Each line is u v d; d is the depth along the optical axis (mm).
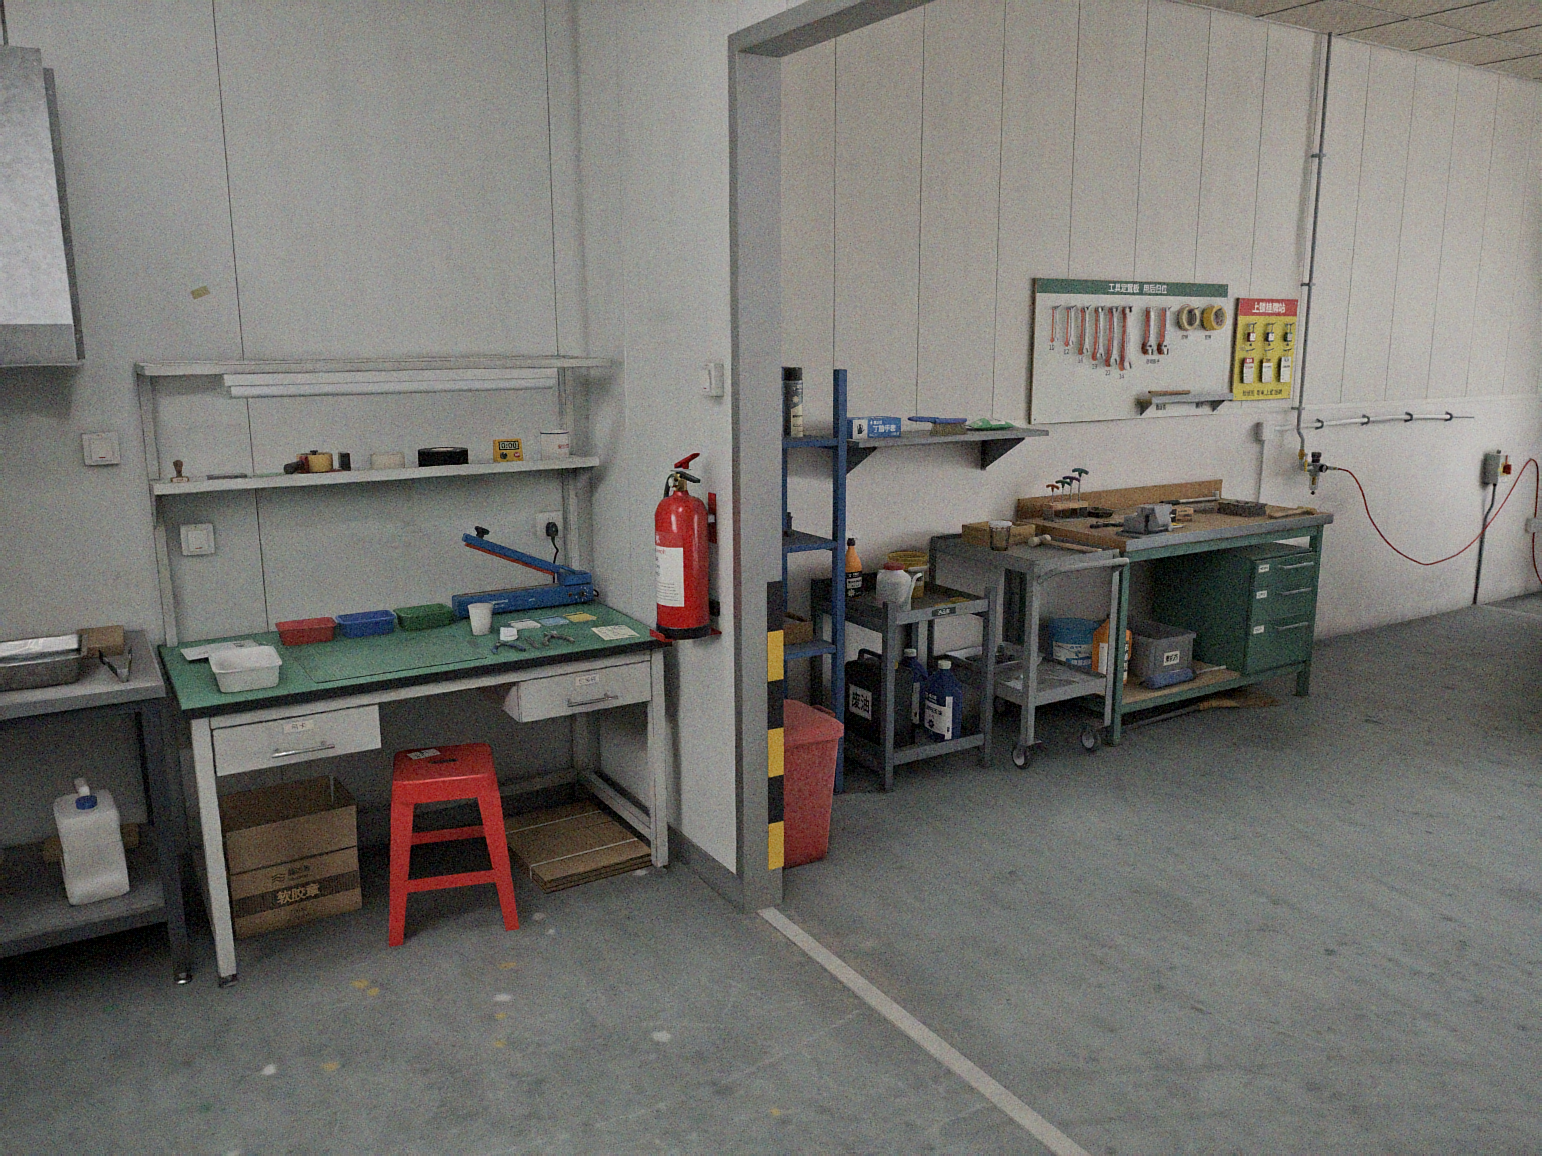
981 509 4924
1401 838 3849
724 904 3425
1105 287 5047
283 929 3278
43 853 3147
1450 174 6243
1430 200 6189
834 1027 2816
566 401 3844
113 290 3173
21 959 3111
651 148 3344
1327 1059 2678
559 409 3897
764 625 3224
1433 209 6216
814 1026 2820
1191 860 3699
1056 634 5033
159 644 3385
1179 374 5381
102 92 3080
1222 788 4282
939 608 4240
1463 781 4334
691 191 3171
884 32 4284
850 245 4367
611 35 3486
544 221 3756
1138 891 3496
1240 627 5079
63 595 3236
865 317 4457
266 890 3235
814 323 4344
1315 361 5912
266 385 3063
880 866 3667
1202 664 5234
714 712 3390
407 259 3558
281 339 3414
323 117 3368
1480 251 6513
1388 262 6089
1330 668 5800
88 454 3183
